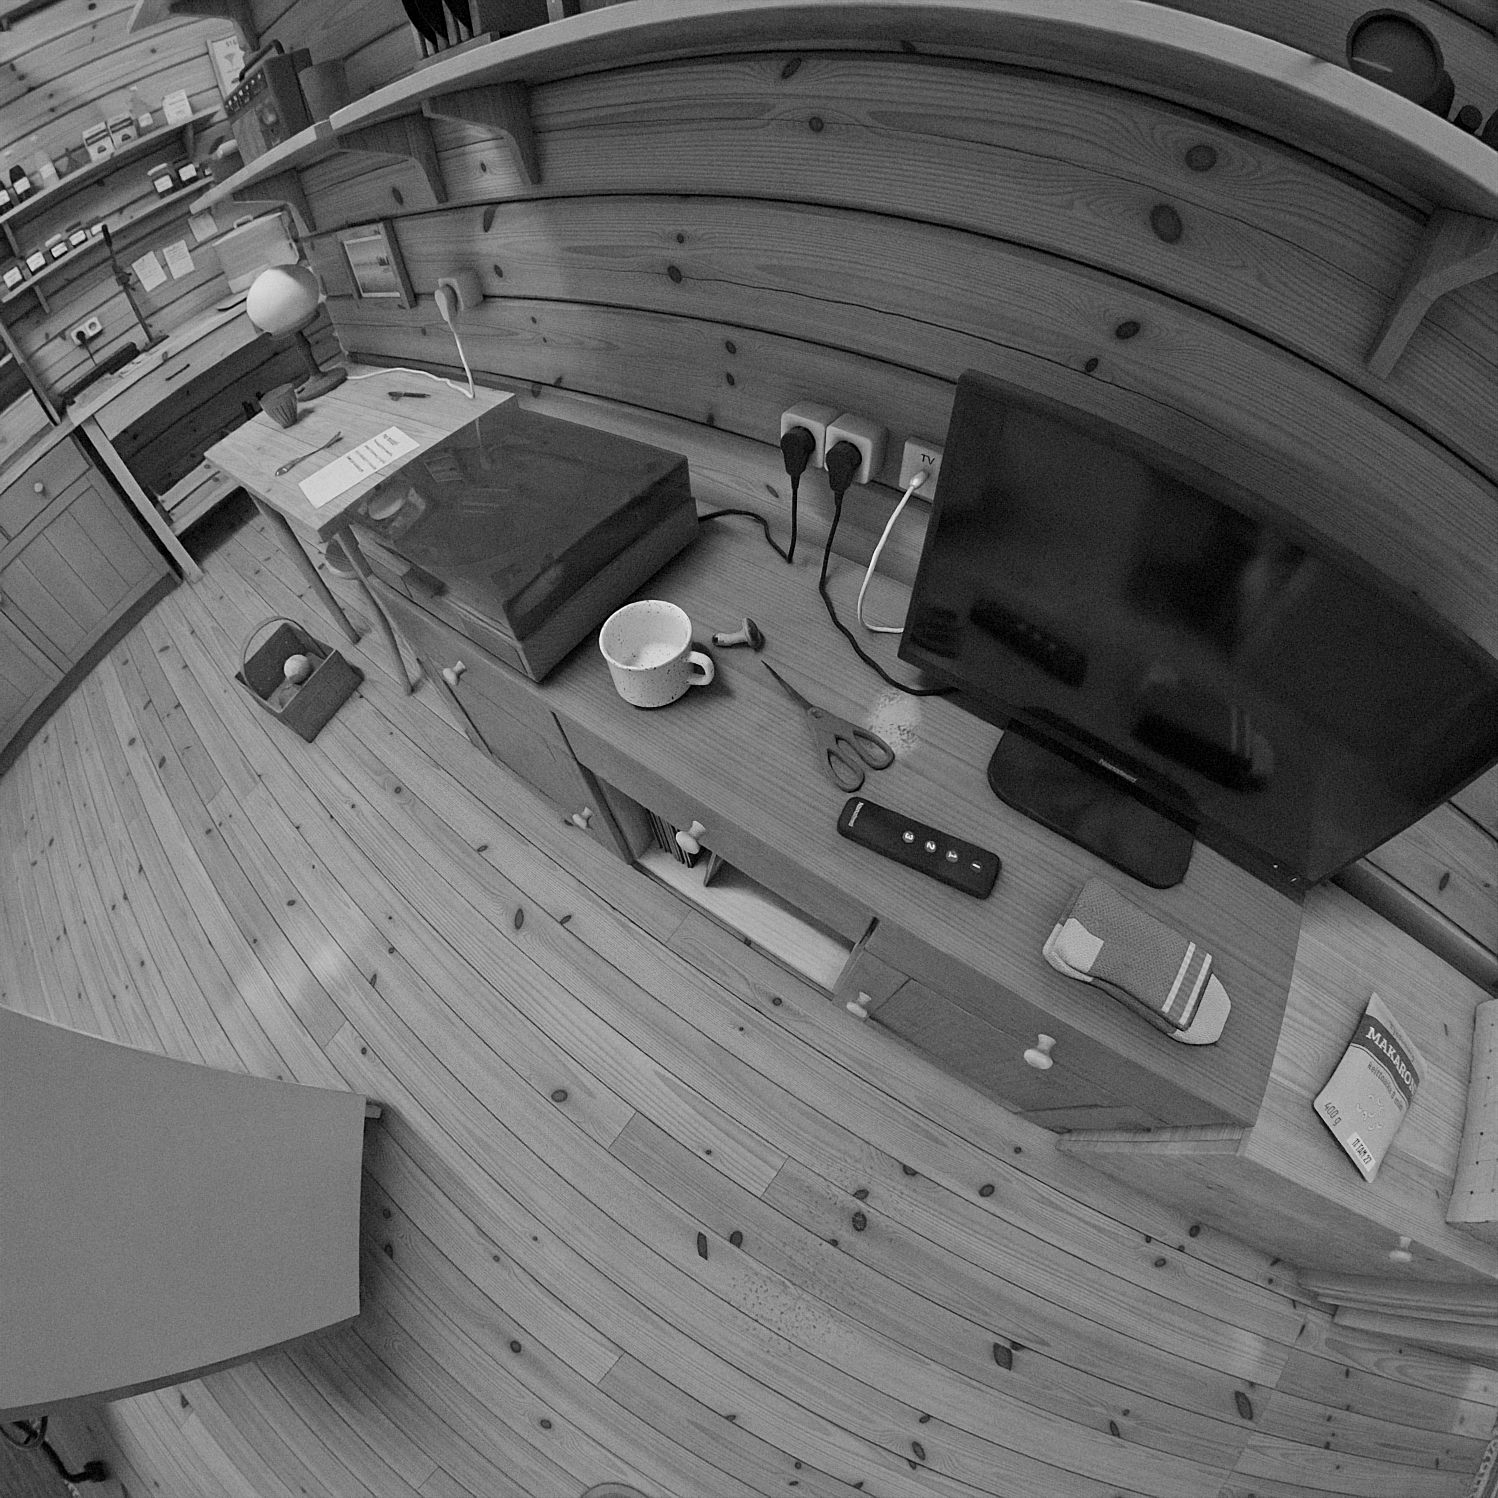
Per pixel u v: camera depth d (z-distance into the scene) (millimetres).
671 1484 615
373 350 1141
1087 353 461
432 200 684
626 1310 803
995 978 532
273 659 1520
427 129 586
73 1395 183
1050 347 479
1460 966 549
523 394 987
